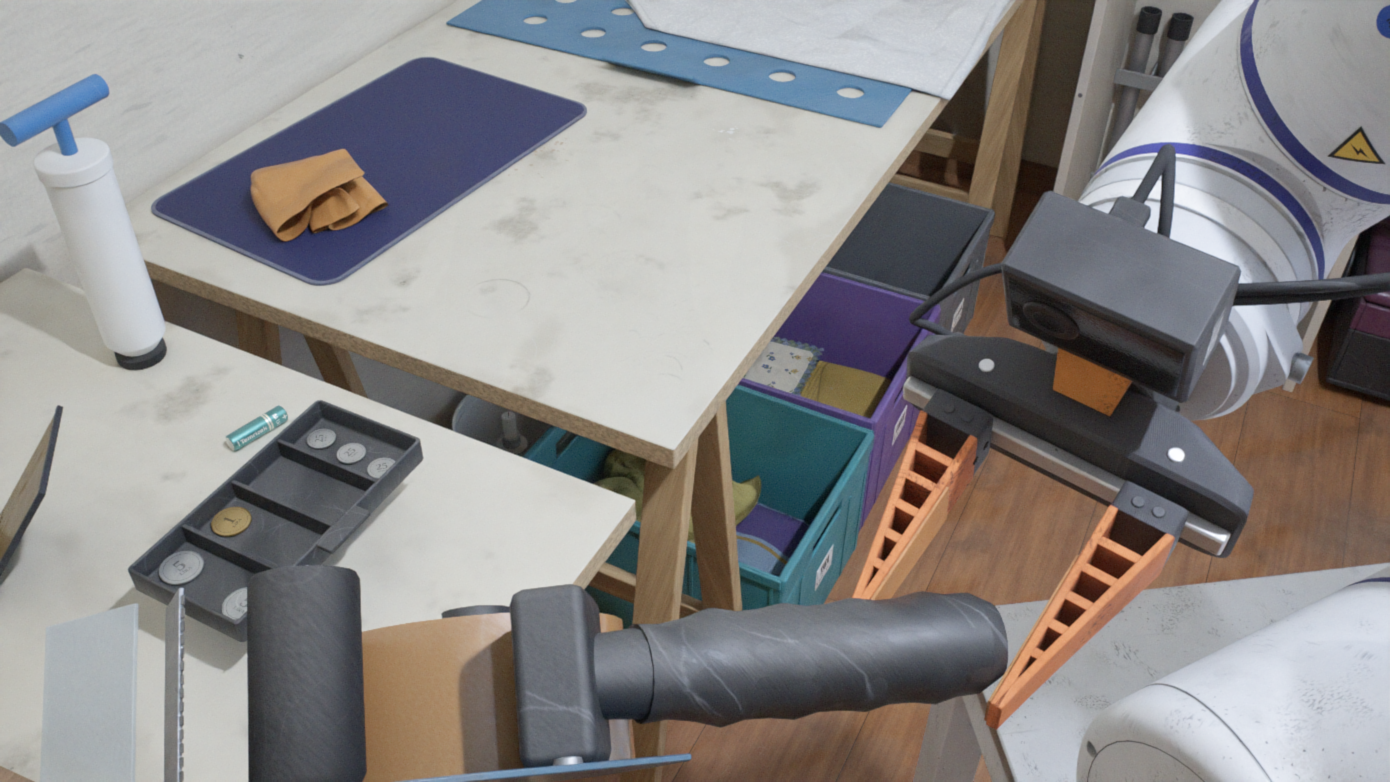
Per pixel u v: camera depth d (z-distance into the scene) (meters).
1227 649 0.588
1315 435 2.087
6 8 1.047
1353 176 0.427
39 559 0.852
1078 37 2.443
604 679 0.348
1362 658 0.531
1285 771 0.499
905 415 1.954
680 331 1.061
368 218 1.190
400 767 0.370
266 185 1.165
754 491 1.830
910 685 0.377
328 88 1.411
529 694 0.338
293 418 0.970
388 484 0.841
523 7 1.579
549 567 0.853
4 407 0.976
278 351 1.356
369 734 0.378
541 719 0.335
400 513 0.891
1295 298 0.402
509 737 0.372
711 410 0.999
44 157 0.897
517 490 0.911
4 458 0.930
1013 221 2.603
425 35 1.524
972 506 1.951
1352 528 1.918
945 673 0.377
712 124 1.350
